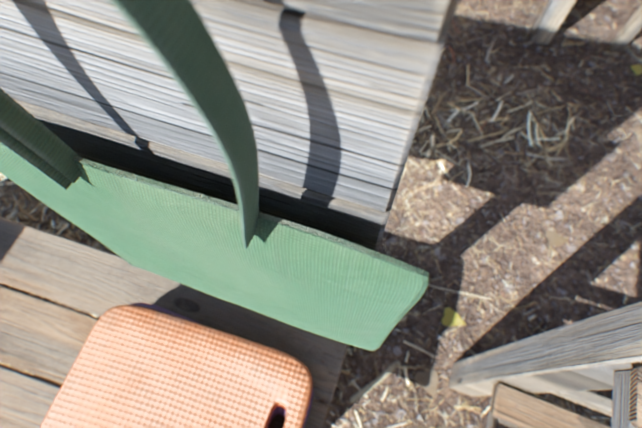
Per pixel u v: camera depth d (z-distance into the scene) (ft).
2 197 5.263
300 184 0.954
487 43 5.908
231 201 1.207
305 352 2.995
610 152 5.205
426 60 0.530
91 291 3.221
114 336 2.722
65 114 1.060
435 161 5.249
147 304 2.926
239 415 2.523
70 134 1.169
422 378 4.303
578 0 6.109
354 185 0.871
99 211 1.189
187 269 1.523
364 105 0.639
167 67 0.425
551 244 4.788
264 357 2.635
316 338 3.028
